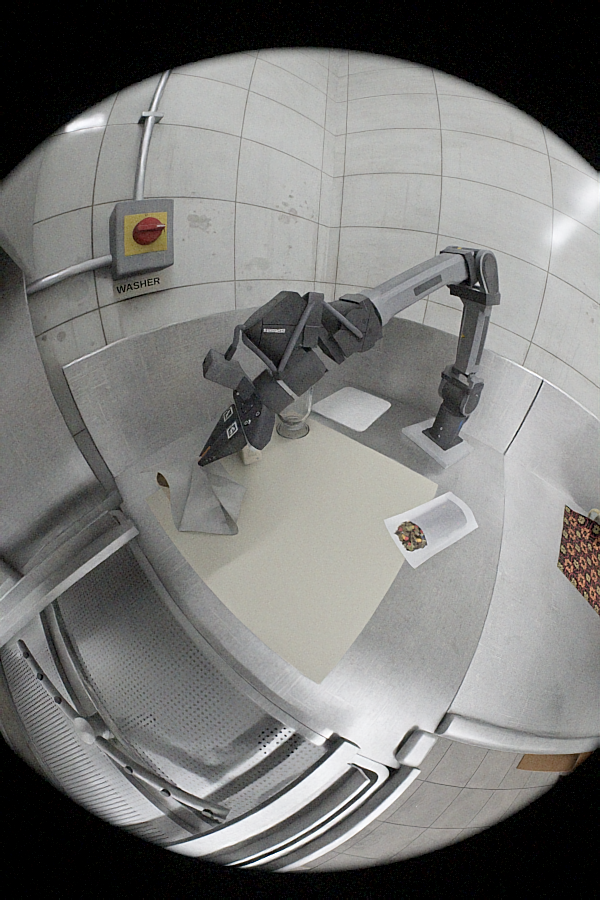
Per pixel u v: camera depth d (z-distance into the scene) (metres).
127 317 0.287
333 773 0.088
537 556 0.278
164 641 0.259
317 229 0.470
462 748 0.308
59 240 0.100
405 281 0.226
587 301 0.162
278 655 0.206
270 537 0.326
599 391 0.236
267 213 0.345
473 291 0.256
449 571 0.285
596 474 0.293
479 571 0.278
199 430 0.514
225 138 0.132
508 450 0.499
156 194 0.166
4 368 0.111
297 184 0.323
